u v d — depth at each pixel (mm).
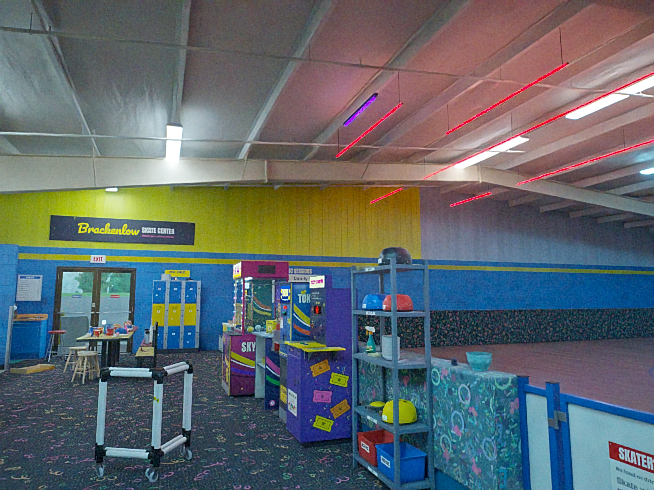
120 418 5130
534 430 2542
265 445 4181
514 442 2596
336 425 4195
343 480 3375
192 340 11359
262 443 4239
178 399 6093
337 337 4300
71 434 4527
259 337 6223
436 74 5943
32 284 10703
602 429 2155
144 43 4694
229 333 6465
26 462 3754
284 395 4829
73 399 6101
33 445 4189
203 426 4805
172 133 7735
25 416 5222
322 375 4205
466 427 2804
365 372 4207
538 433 2515
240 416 5211
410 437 3416
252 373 6276
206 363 9474
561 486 2356
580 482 2254
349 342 4336
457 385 2905
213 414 5302
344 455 3912
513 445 2591
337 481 3357
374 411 3542
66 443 4246
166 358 10274
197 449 4072
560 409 2413
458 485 2891
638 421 1995
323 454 3938
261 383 6159
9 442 4277
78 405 5757
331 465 3678
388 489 3215
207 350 11850
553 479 2383
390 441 3630
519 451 2600
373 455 3385
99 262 11212
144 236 11672
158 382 3435
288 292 4835
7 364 8701
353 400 3707
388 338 3336
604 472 2136
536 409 2535
